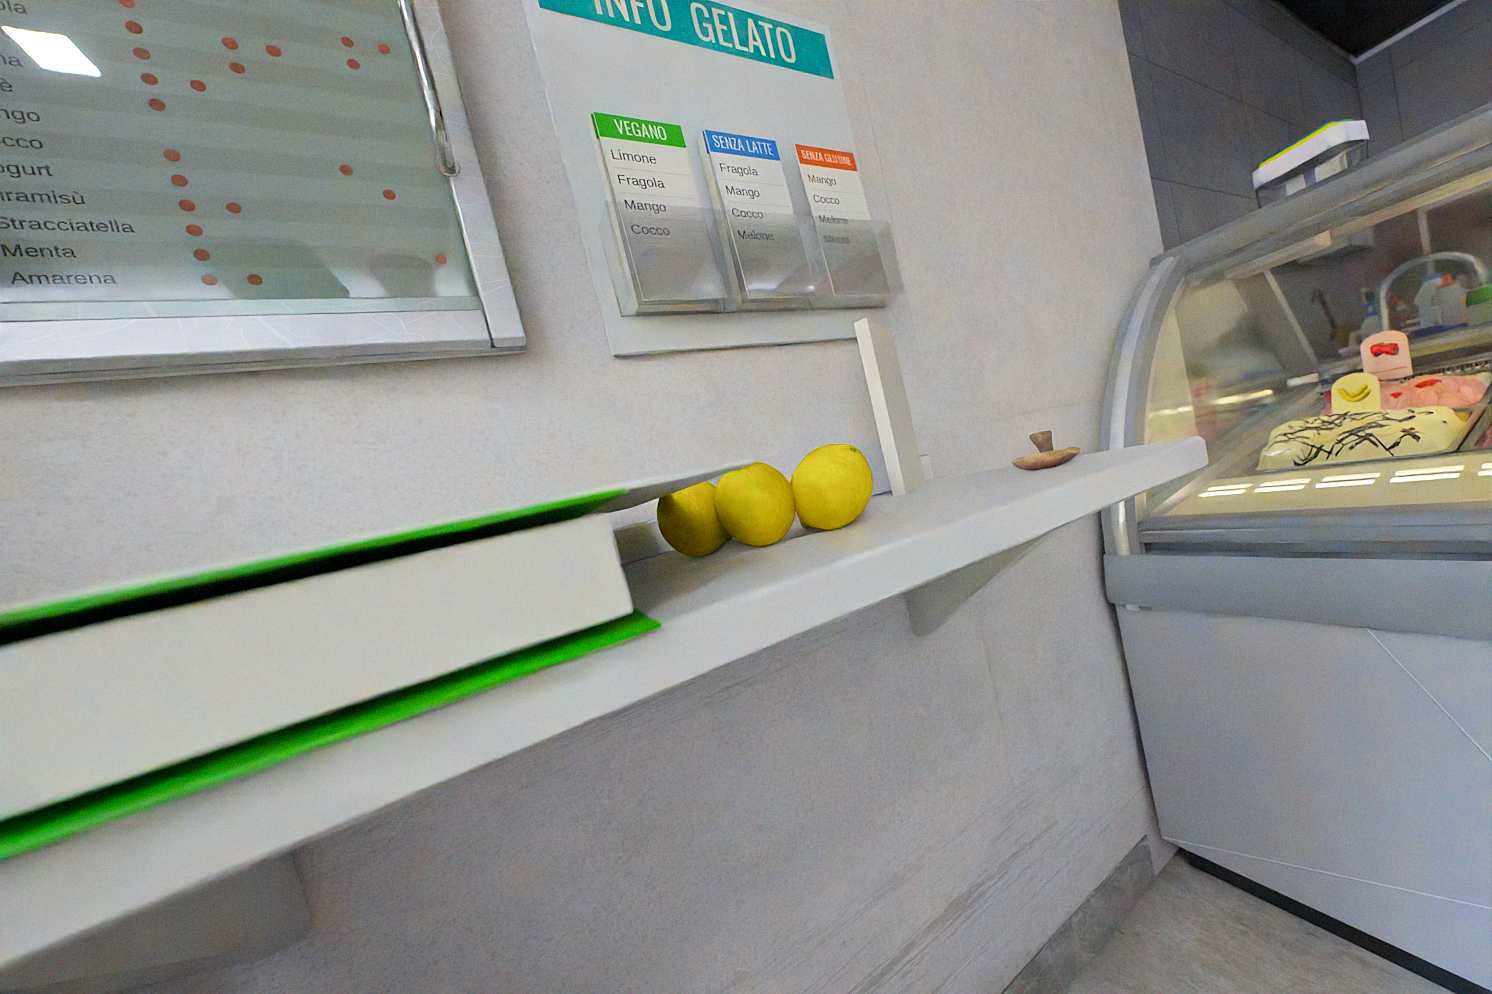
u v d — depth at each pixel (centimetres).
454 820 42.7
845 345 66.4
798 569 23.5
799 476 34.8
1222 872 90.3
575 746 47.6
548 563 17.1
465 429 44.9
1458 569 55.3
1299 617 67.2
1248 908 85.1
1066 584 86.7
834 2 69.2
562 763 47.0
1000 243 83.7
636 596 27.0
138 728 12.4
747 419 58.7
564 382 49.1
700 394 56.0
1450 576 55.8
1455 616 55.6
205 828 12.9
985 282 81.2
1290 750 72.9
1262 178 96.3
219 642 13.1
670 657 19.1
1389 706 63.0
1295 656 69.9
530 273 48.3
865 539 28.0
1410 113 193.2
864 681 64.5
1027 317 86.1
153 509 35.4
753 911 55.2
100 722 12.1
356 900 39.3
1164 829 92.1
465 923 42.6
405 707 14.7
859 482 33.4
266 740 14.7
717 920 53.2
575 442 49.3
